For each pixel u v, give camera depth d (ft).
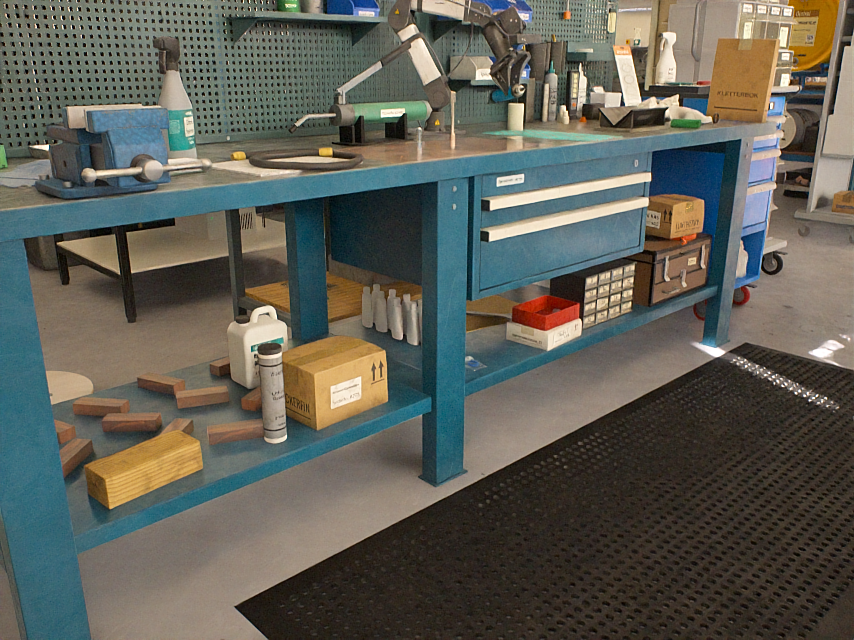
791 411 8.483
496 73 7.694
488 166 6.377
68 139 4.302
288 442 5.988
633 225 8.332
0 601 5.531
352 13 7.394
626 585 5.682
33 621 4.683
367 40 8.106
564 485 7.007
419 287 10.251
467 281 6.771
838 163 17.366
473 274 6.713
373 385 6.537
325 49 7.779
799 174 21.854
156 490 5.316
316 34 7.900
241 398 6.535
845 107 15.959
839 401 8.729
